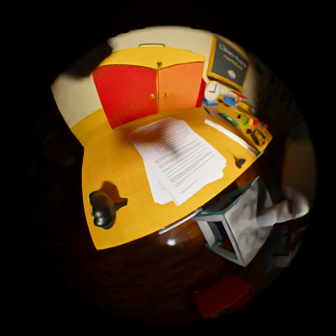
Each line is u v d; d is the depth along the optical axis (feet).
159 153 0.844
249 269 1.543
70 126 0.827
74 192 2.995
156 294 1.419
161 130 0.995
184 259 2.278
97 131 1.136
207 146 0.917
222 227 1.866
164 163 0.798
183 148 0.882
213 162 0.828
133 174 0.821
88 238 2.229
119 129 1.105
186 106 1.236
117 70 0.376
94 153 0.927
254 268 1.453
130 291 1.348
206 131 1.148
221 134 1.156
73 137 1.727
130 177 0.807
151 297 1.290
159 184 0.755
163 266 2.140
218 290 0.960
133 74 0.511
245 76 0.904
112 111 0.797
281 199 3.080
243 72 0.770
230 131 1.234
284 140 2.668
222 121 1.361
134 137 0.936
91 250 2.008
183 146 0.894
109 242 0.542
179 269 2.088
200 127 1.180
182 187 0.711
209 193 0.769
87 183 0.753
